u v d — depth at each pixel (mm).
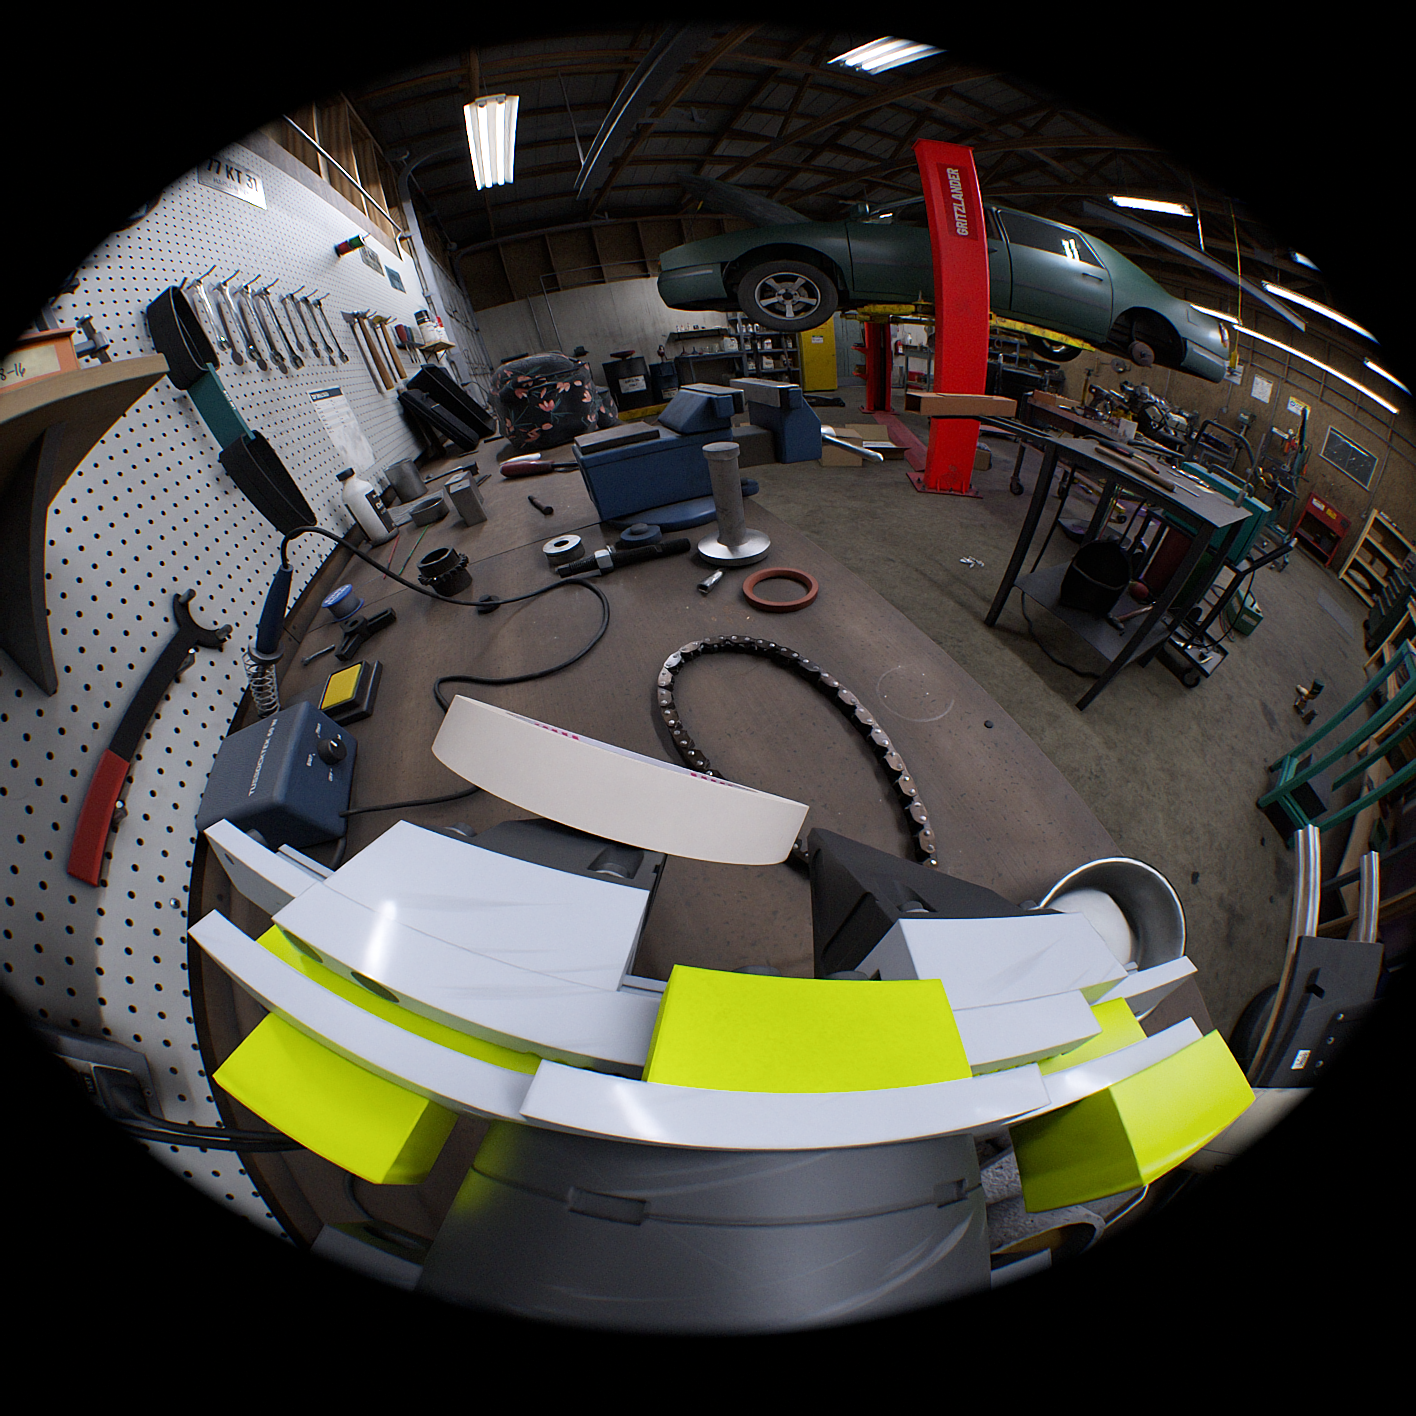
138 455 143
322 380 511
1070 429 1584
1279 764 689
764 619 347
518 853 63
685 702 298
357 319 585
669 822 80
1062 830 188
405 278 1000
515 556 493
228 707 283
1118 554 1025
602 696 312
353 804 266
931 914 59
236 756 219
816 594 352
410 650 391
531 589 430
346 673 346
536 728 83
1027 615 1544
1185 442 1341
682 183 1329
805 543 423
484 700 325
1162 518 972
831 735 263
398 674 367
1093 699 1131
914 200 983
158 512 193
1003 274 1256
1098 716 1154
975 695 266
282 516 365
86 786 94
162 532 203
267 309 260
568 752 81
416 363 1167
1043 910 57
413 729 314
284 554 218
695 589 388
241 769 208
